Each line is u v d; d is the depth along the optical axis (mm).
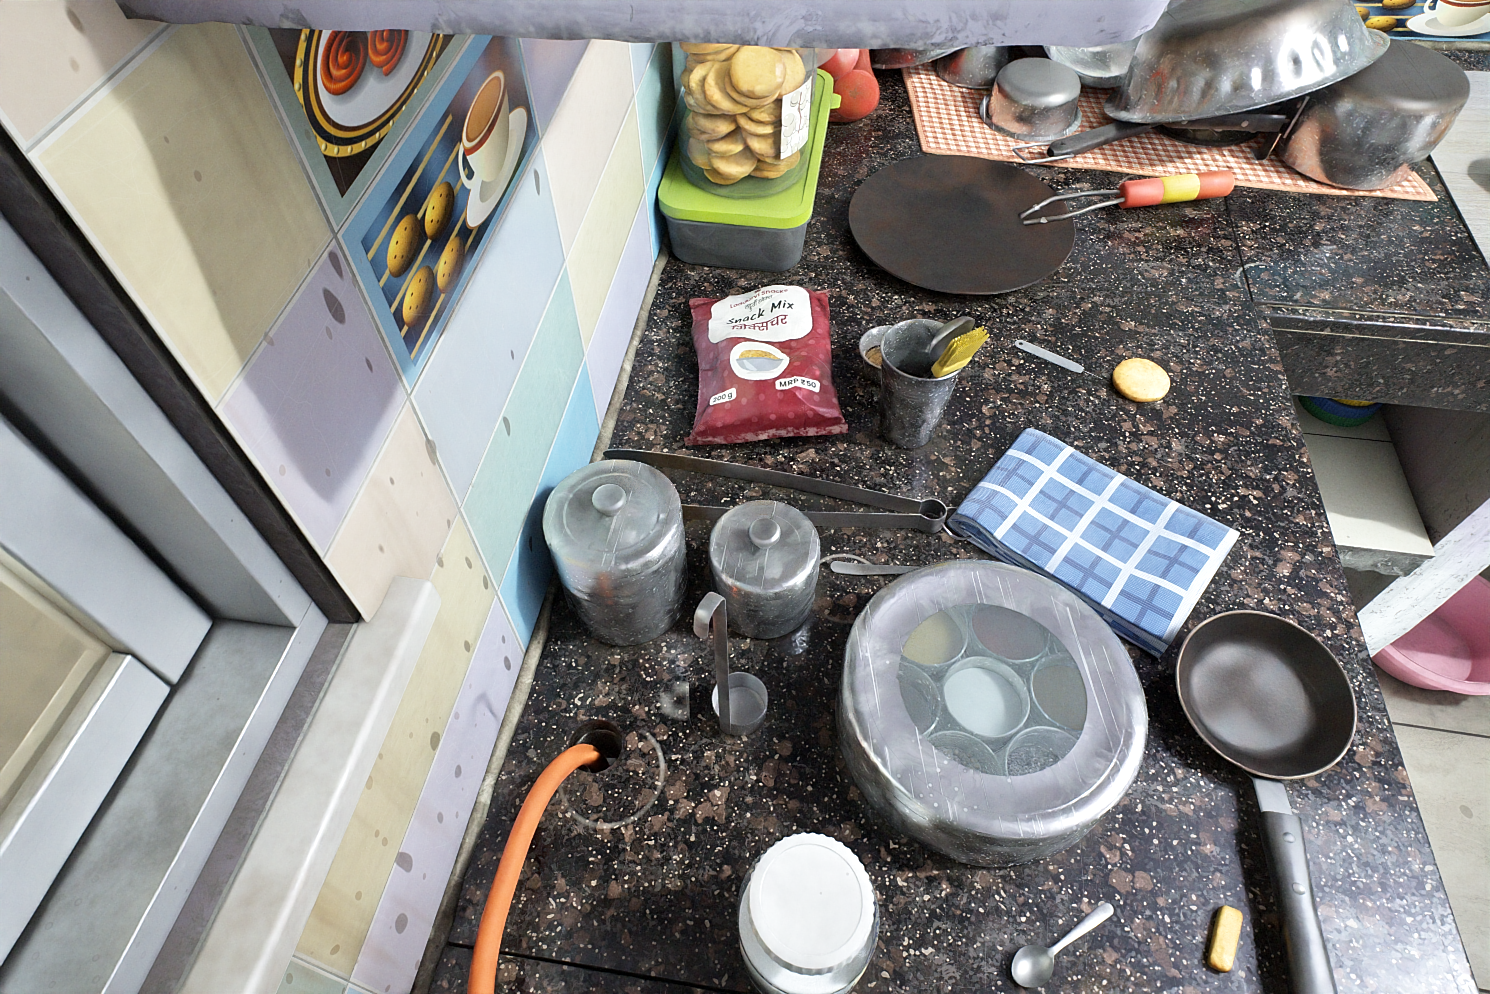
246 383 336
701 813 628
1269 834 597
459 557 546
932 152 1116
